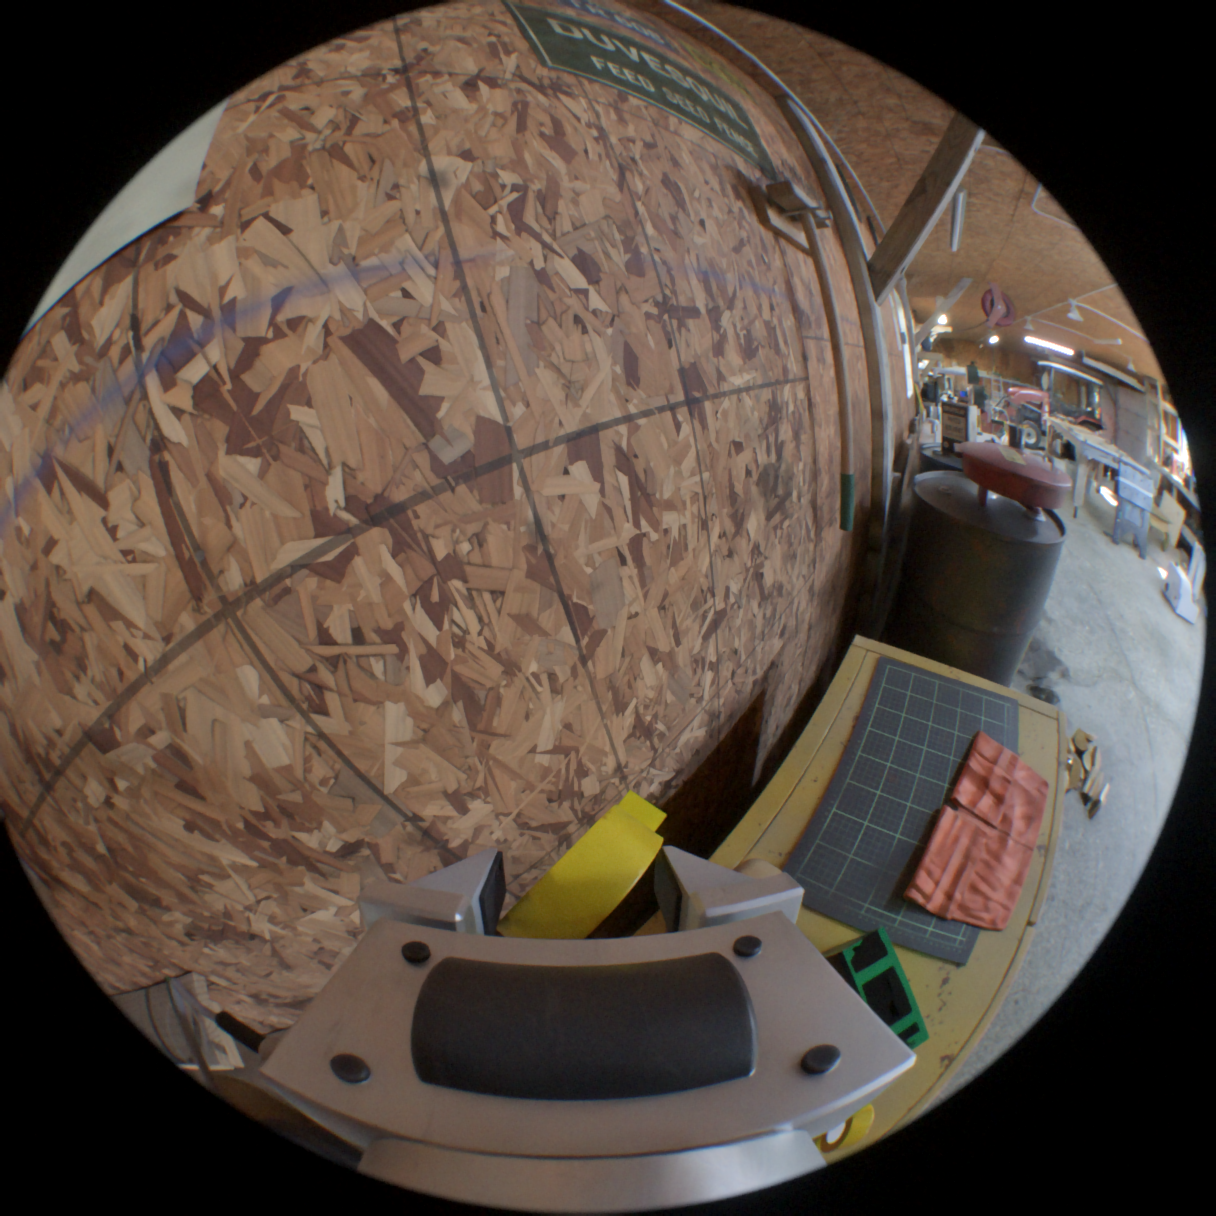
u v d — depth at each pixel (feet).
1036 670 3.240
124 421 0.245
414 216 0.446
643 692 1.348
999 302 4.035
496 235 0.569
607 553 1.050
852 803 1.183
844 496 2.001
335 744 0.679
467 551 0.786
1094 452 3.377
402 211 0.425
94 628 0.272
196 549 0.422
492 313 0.647
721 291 1.075
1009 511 1.981
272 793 0.585
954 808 0.912
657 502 1.129
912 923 0.640
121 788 0.300
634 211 0.741
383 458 0.617
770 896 0.222
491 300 0.633
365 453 0.592
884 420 3.001
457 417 0.684
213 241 0.205
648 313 0.902
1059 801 0.541
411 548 0.704
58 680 0.189
